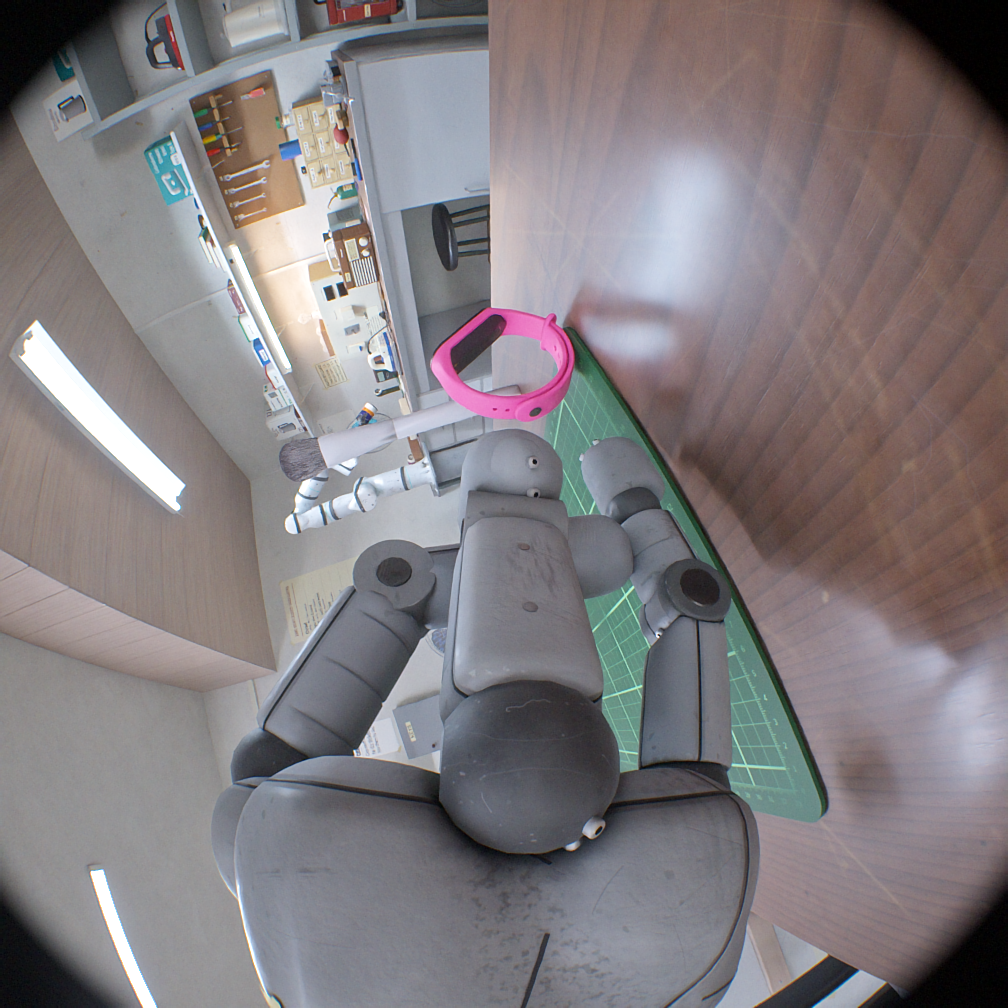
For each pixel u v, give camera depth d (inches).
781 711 4.95
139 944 36.07
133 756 63.58
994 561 1.99
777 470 4.29
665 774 2.08
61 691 51.59
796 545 4.29
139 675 75.35
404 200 54.12
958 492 2.25
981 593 2.13
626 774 2.13
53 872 30.21
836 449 3.41
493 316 8.19
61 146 34.83
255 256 73.92
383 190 51.60
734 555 5.50
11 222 31.68
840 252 2.59
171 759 75.24
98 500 53.67
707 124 3.14
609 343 6.93
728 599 4.50
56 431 45.26
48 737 43.98
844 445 3.30
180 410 91.34
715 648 4.06
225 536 101.35
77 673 57.62
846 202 2.30
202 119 45.90
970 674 2.25
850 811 3.79
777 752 5.15
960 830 2.11
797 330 3.39
